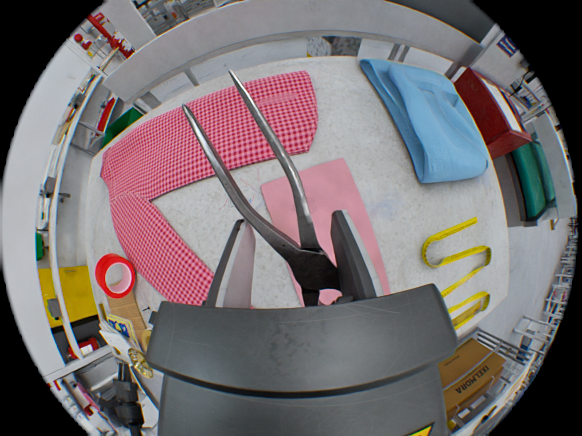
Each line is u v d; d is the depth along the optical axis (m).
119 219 0.352
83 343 0.651
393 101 0.312
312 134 0.320
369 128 0.324
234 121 0.340
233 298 0.066
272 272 0.316
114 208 0.359
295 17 0.290
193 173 0.338
